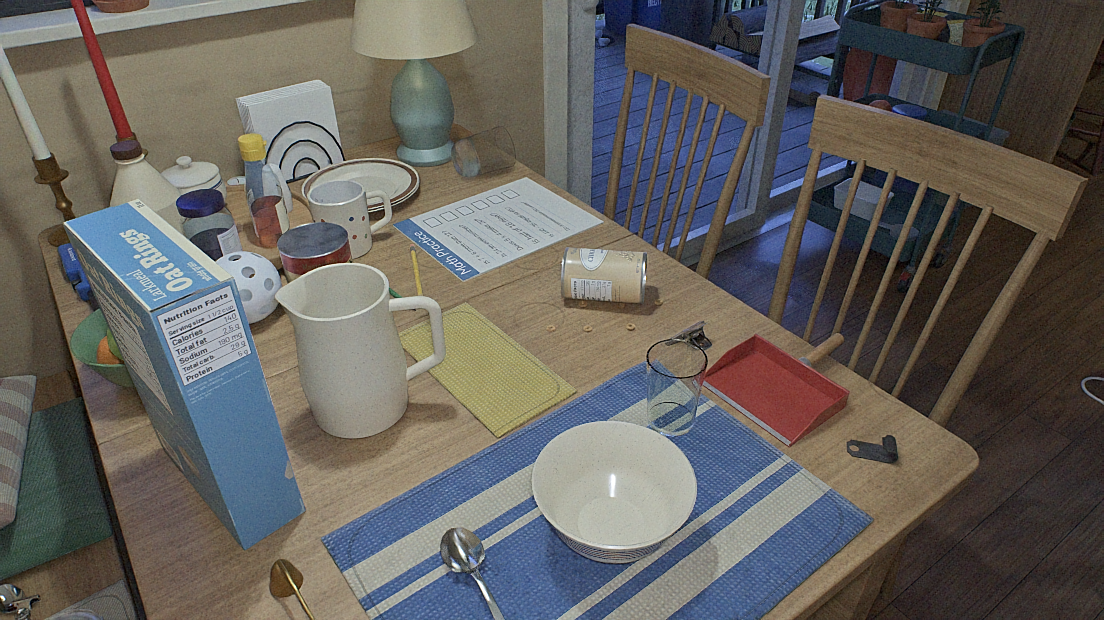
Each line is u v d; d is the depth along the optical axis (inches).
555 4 67.09
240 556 28.36
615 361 37.51
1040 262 98.84
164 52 51.19
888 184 47.43
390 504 30.13
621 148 67.49
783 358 36.58
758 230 105.77
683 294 42.25
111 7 47.28
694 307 41.22
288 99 51.52
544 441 32.89
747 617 25.99
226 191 47.67
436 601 26.59
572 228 48.12
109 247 24.87
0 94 46.96
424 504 30.12
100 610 39.35
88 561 41.94
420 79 53.03
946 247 96.38
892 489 30.72
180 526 29.51
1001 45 79.86
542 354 38.01
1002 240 103.50
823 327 87.77
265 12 53.75
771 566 27.64
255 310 38.68
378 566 27.78
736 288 94.50
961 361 45.85
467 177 54.65
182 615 26.39
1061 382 79.59
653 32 61.16
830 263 51.55
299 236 40.15
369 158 55.09
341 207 43.20
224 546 28.73
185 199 40.67
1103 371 80.98
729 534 28.87
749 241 103.87
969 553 62.40
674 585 27.08
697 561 27.90
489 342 38.57
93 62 44.61
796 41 91.54
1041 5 101.29
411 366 33.88
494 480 31.11
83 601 39.79
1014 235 104.58
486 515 29.71
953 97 115.32
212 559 28.26
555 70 70.56
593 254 40.38
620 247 46.46
